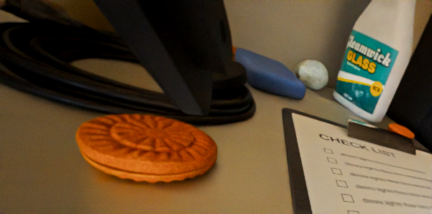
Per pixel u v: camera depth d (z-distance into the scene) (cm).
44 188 7.0
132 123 9.1
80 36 14.6
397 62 28.0
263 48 33.5
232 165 11.7
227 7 29.0
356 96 31.4
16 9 11.8
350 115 31.2
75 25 13.8
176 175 8.9
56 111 9.7
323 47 36.7
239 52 25.4
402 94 48.7
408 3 25.8
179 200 8.7
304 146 16.1
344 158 17.4
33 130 8.5
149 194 8.3
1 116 8.4
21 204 6.4
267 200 10.7
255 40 32.5
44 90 9.7
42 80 10.3
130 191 8.1
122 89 11.4
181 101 5.4
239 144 13.6
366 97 30.7
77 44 13.9
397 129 31.2
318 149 16.7
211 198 9.4
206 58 5.1
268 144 15.1
